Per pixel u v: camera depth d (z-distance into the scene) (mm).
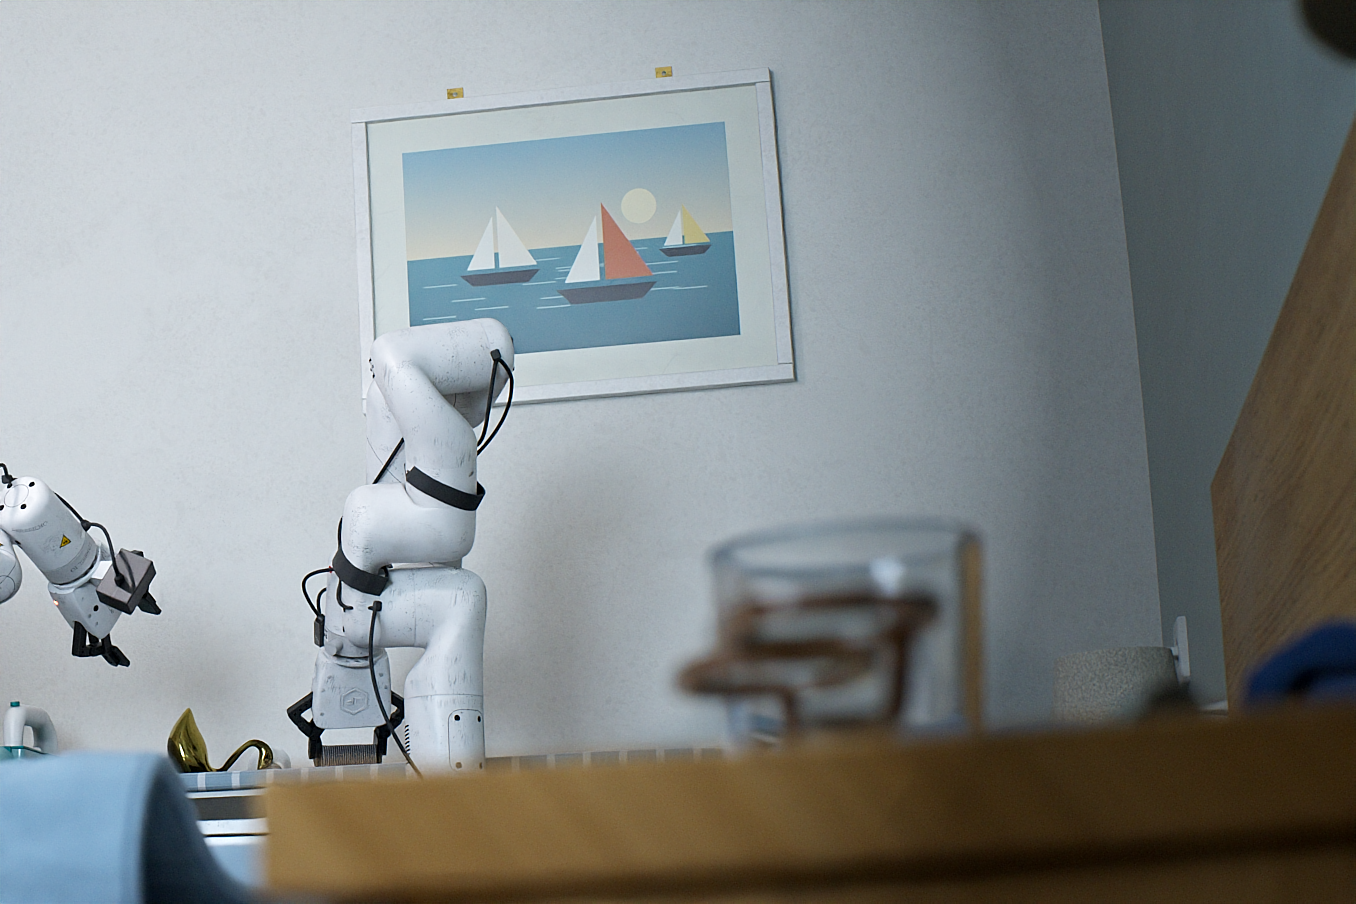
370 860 439
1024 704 3773
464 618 3391
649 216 4076
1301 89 1938
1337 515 1636
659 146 4093
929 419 3898
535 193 4135
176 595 4176
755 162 4045
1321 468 1695
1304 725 400
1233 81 2362
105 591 3527
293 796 445
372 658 3329
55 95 4408
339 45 4286
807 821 420
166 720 4139
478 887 434
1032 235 3907
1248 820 400
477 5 4233
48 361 4316
